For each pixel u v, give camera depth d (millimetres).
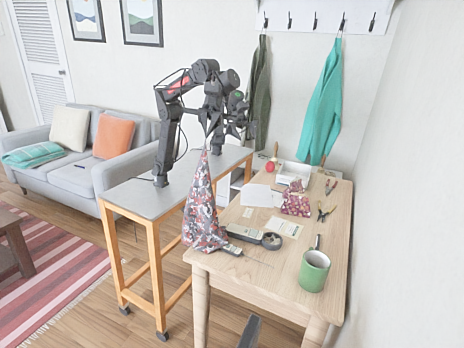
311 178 1418
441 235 310
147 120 2203
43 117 3200
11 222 1414
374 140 1124
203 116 773
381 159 837
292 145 1968
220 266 801
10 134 2198
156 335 1320
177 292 1347
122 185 1175
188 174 1320
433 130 431
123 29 2185
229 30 1844
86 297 1513
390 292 432
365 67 1585
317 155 1811
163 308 1216
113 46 2325
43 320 1367
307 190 1289
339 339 749
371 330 479
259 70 1801
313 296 724
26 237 1921
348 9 1499
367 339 489
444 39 503
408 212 447
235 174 2028
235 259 832
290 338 1373
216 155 1577
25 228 2010
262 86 1781
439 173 362
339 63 1570
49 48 2693
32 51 2841
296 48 1706
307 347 784
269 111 1919
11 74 3124
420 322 305
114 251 1216
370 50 1543
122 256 1822
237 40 1846
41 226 2043
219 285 872
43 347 1253
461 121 337
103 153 2144
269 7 1666
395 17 1439
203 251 839
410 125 587
